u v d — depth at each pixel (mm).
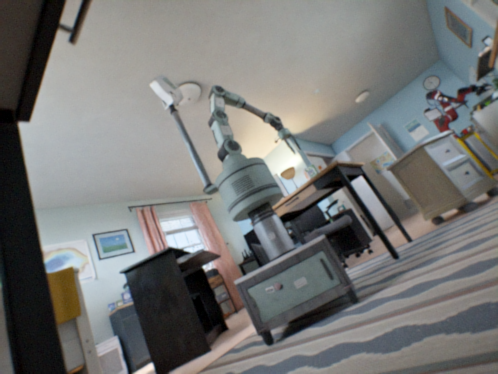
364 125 6391
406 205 7074
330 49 3555
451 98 3462
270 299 1221
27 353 316
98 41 2135
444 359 472
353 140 6565
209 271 4369
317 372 686
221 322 2694
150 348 1932
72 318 1254
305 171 2201
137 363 3093
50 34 358
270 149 5508
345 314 1080
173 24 2296
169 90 1979
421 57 4958
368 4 3133
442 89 5392
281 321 1182
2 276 357
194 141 4013
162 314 2004
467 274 810
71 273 1358
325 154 6208
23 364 309
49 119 2551
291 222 2749
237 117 3975
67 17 1893
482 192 2055
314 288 1187
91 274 3635
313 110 4866
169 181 4744
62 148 2944
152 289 2072
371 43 3851
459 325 556
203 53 2704
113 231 4184
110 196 4280
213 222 5550
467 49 3596
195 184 5342
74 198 3874
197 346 1909
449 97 3482
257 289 1247
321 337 948
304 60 3516
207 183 1683
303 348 931
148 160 3898
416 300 823
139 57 2422
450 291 753
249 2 2435
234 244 5759
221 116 1852
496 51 1509
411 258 1478
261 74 3380
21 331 324
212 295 2789
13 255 361
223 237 5670
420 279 1011
